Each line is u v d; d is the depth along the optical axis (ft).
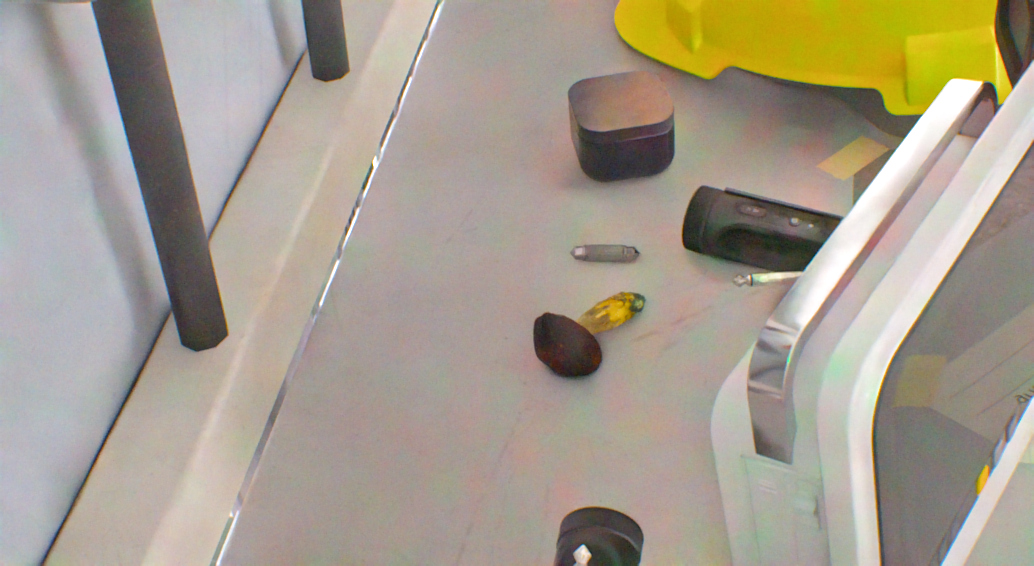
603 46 2.682
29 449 1.352
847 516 1.343
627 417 1.948
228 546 1.834
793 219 2.082
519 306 2.141
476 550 1.795
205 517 1.499
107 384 1.508
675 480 1.855
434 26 2.792
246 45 1.857
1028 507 1.770
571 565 1.660
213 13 1.744
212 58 1.748
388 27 2.114
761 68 2.348
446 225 2.306
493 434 1.945
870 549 1.379
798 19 2.252
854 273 1.443
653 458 1.887
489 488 1.872
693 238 2.140
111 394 1.518
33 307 1.349
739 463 1.459
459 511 1.846
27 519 1.353
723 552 1.759
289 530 1.845
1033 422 1.836
